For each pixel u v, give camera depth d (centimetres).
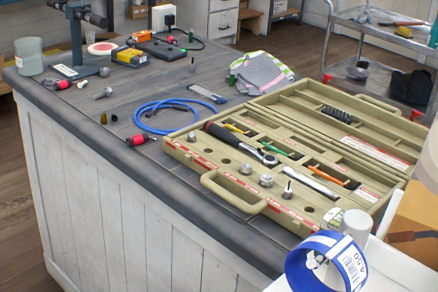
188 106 119.2
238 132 104.8
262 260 77.1
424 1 402.5
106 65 140.5
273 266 75.7
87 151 115.1
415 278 41.9
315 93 131.3
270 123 110.5
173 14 166.4
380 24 235.3
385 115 118.5
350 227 35.6
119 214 117.9
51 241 167.0
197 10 389.3
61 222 151.5
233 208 86.8
